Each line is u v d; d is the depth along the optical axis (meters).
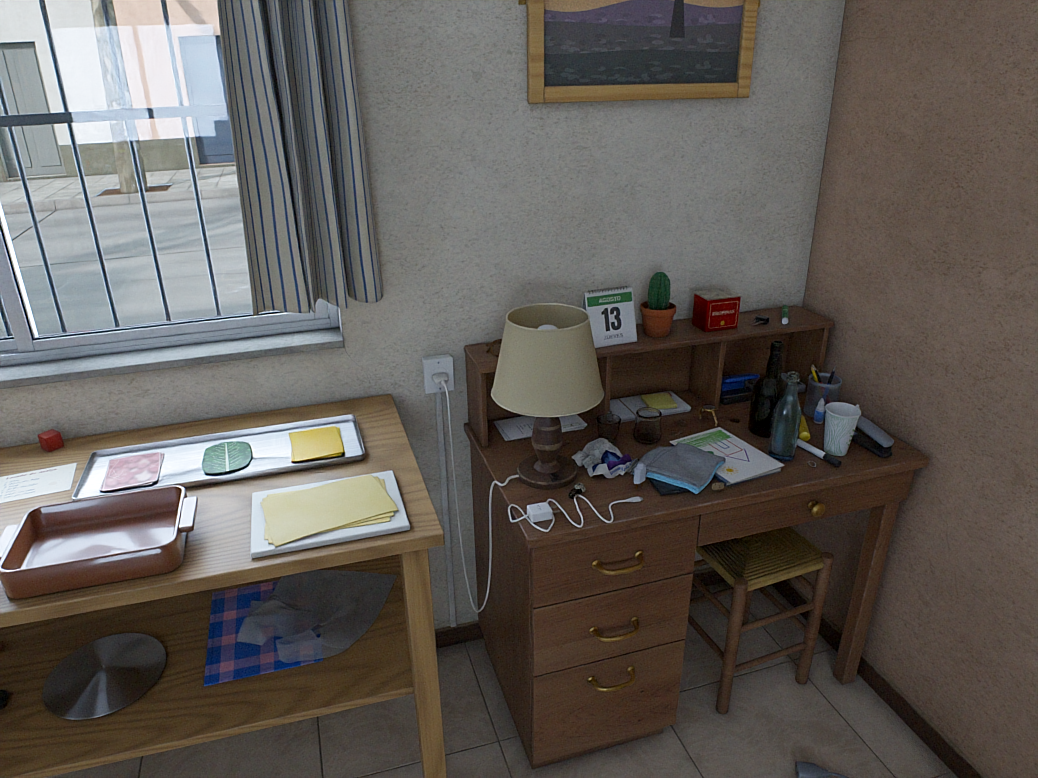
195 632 1.647
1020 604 1.530
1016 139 1.400
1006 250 1.456
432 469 1.949
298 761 1.837
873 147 1.756
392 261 1.698
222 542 1.258
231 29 1.365
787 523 1.666
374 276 1.577
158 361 1.610
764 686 2.032
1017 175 1.409
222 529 1.293
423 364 1.790
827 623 2.165
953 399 1.633
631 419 1.900
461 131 1.627
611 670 1.687
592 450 1.730
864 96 1.759
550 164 1.717
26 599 1.124
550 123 1.679
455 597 2.142
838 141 1.867
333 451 1.532
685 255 1.919
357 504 1.330
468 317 1.809
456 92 1.591
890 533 1.823
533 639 1.577
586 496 1.575
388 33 1.505
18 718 1.423
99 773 1.803
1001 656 1.592
